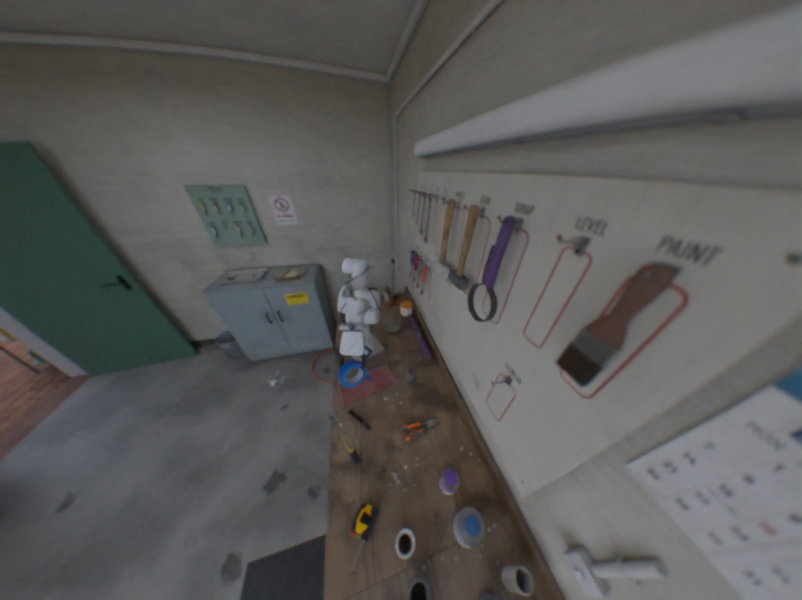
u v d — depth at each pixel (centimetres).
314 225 195.6
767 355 18.8
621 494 33.8
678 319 23.1
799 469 16.9
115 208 142.1
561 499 46.6
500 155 52.3
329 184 180.4
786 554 17.5
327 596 49.9
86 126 115.8
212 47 114.9
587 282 32.9
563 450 41.2
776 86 13.5
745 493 20.3
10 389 162.3
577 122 28.5
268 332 197.8
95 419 151.8
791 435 17.4
